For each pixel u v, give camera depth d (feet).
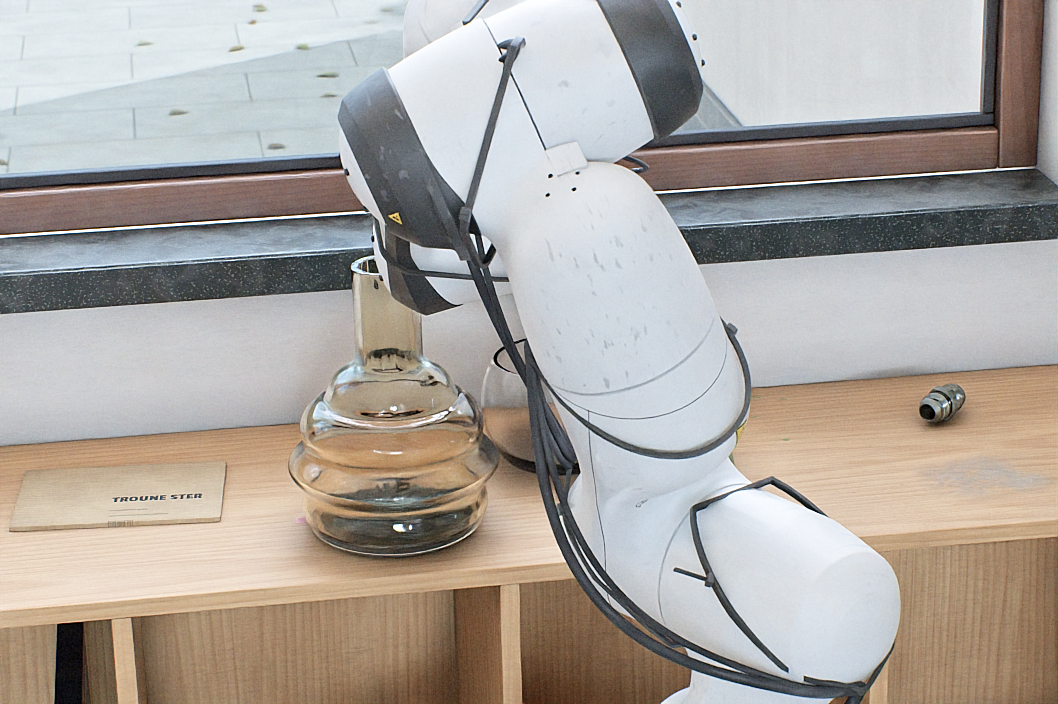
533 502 7.324
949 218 7.939
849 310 8.101
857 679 5.103
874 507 7.236
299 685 8.217
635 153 8.100
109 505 7.339
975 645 8.544
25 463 7.682
